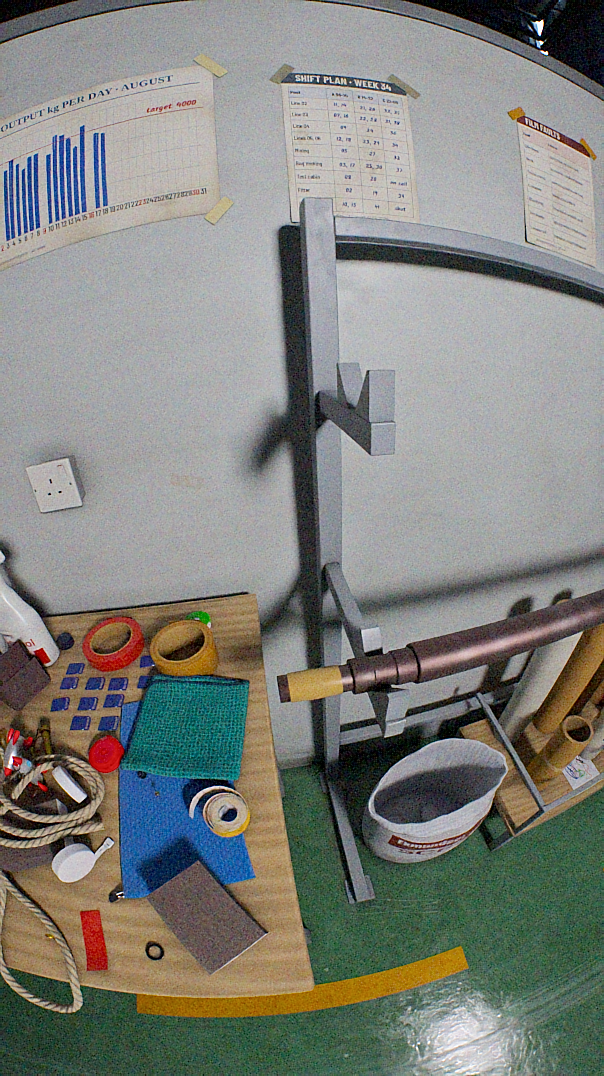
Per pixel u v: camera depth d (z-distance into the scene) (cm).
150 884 25.9
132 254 40.7
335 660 76.6
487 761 82.5
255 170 37.1
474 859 82.0
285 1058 32.8
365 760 119.3
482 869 78.4
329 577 60.2
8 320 40.3
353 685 38.1
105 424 52.9
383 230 38.3
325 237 37.7
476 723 107.8
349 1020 42.6
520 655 108.5
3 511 55.6
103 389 50.1
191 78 25.7
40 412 49.2
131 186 34.7
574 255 48.0
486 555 81.6
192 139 32.4
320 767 118.1
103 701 47.5
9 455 51.1
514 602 93.0
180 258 42.6
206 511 64.0
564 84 25.9
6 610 46.3
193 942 19.7
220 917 22.2
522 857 78.4
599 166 36.4
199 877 25.5
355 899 75.7
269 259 45.0
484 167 38.8
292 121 33.0
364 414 30.8
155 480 59.4
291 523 68.3
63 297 41.3
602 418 68.1
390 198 41.7
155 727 43.1
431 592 84.1
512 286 51.2
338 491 56.7
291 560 72.4
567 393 63.6
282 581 74.6
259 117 31.9
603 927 47.9
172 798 35.4
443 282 50.0
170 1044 33.1
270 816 34.1
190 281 44.7
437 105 31.9
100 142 29.0
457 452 66.7
